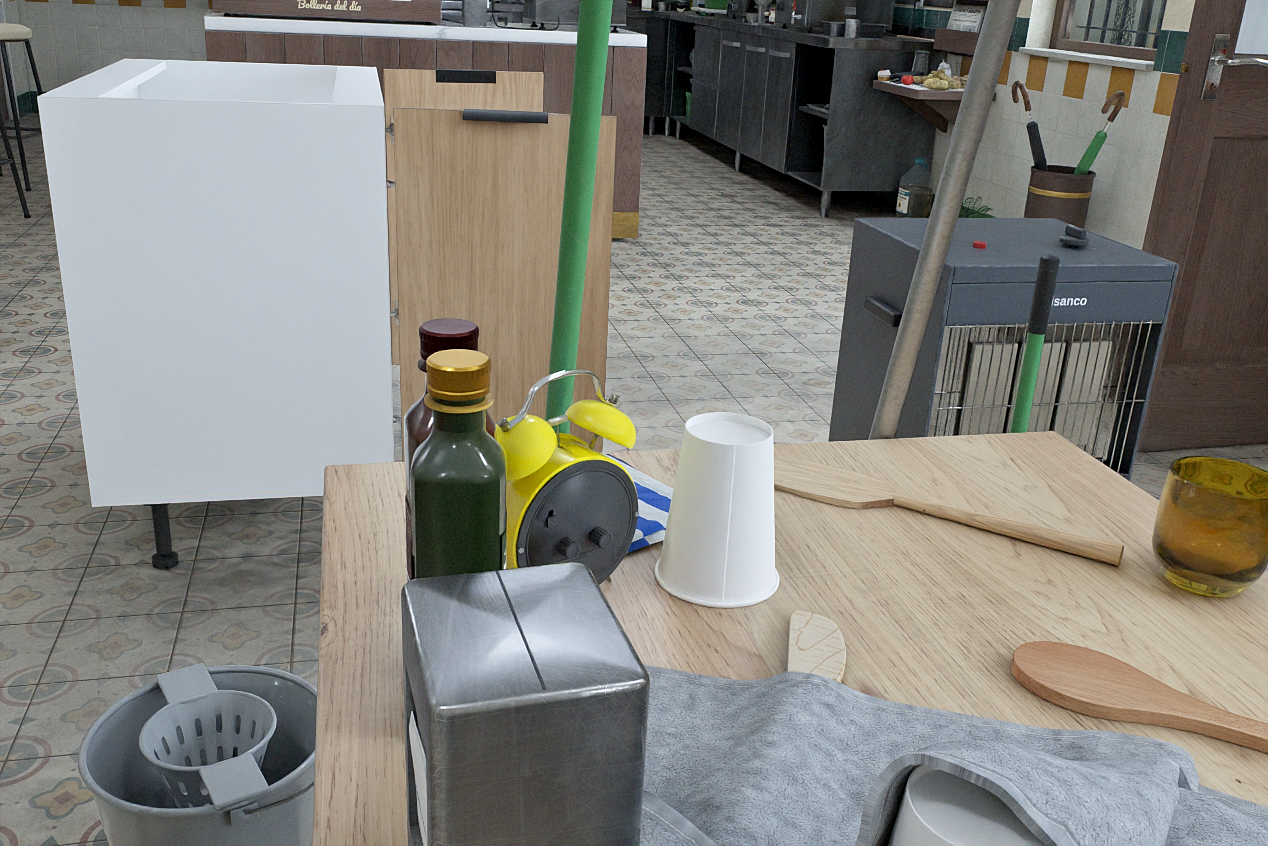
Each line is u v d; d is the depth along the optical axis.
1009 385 1.924
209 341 2.092
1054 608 0.802
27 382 3.167
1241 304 3.002
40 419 2.926
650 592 0.793
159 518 2.213
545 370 2.220
